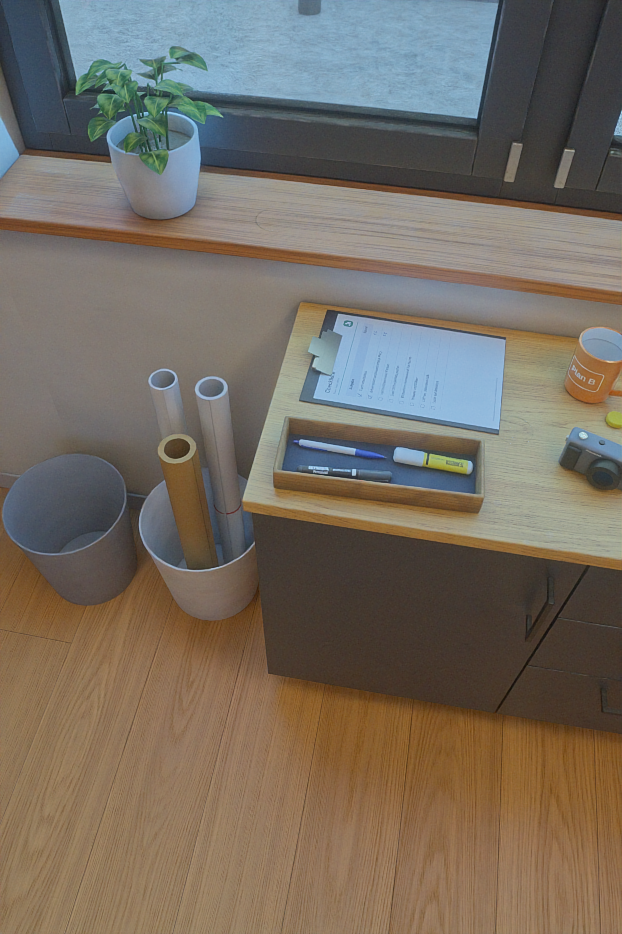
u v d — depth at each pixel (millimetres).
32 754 1587
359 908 1415
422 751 1606
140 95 1171
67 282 1381
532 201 1346
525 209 1280
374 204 1281
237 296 1335
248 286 1312
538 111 1167
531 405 1164
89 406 1674
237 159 1334
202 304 1366
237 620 1795
